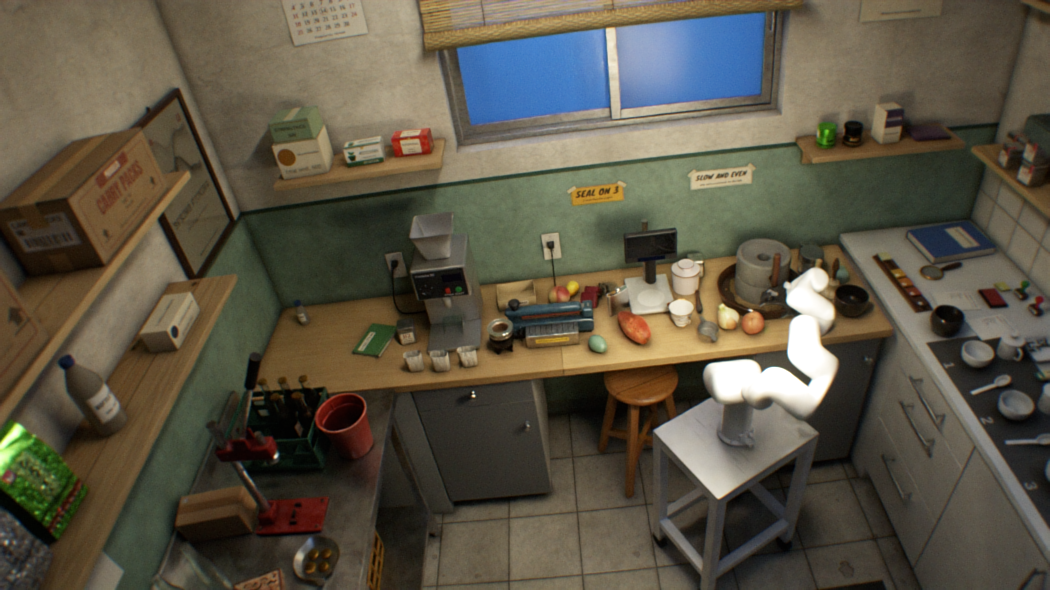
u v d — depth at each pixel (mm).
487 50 2285
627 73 2310
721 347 2292
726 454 2092
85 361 1574
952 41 2156
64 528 1259
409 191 2490
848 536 2533
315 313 2755
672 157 2427
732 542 2596
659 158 2429
